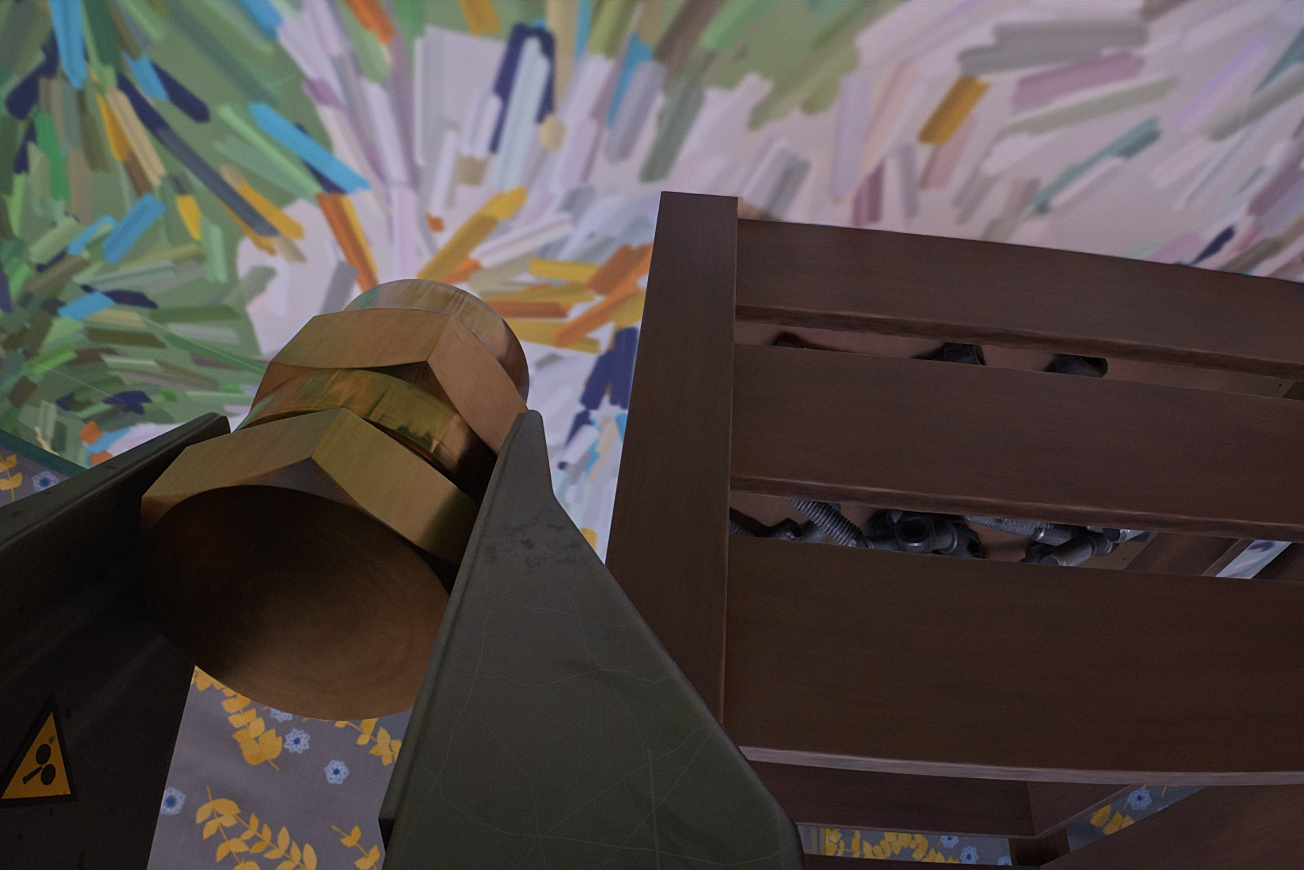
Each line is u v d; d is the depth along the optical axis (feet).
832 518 1.119
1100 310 0.854
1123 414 0.745
